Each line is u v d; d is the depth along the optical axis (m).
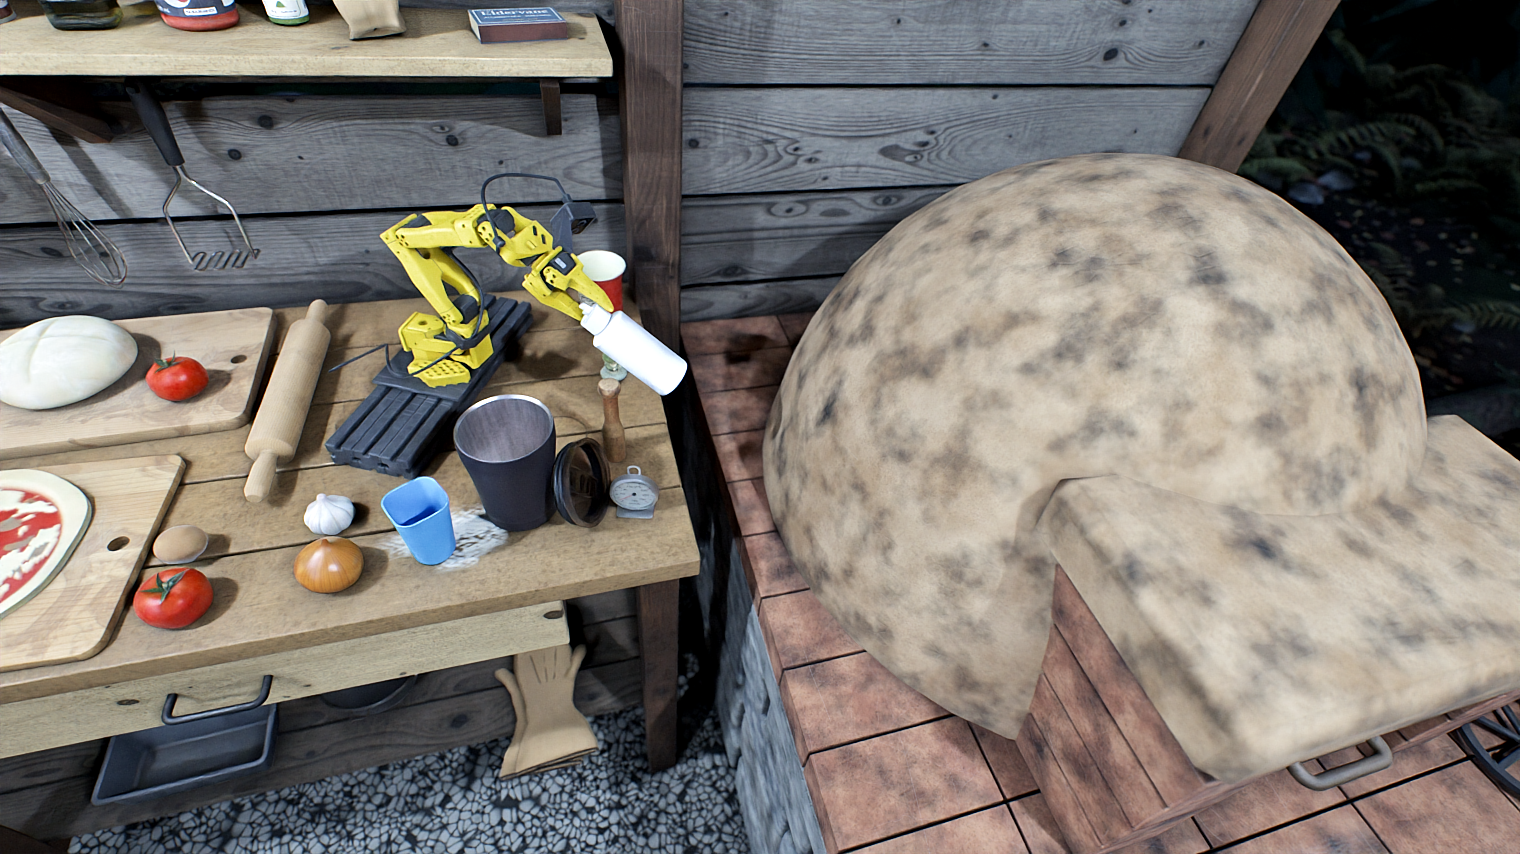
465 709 1.325
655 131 1.050
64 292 1.067
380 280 1.193
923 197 1.379
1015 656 0.803
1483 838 0.843
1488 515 0.723
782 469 1.055
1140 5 1.214
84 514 0.825
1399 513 0.713
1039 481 0.741
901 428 0.835
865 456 0.874
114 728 0.822
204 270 1.008
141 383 0.984
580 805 1.441
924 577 0.831
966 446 0.780
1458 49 5.342
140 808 1.161
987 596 0.791
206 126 0.964
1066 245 0.790
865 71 1.164
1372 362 0.740
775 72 1.125
